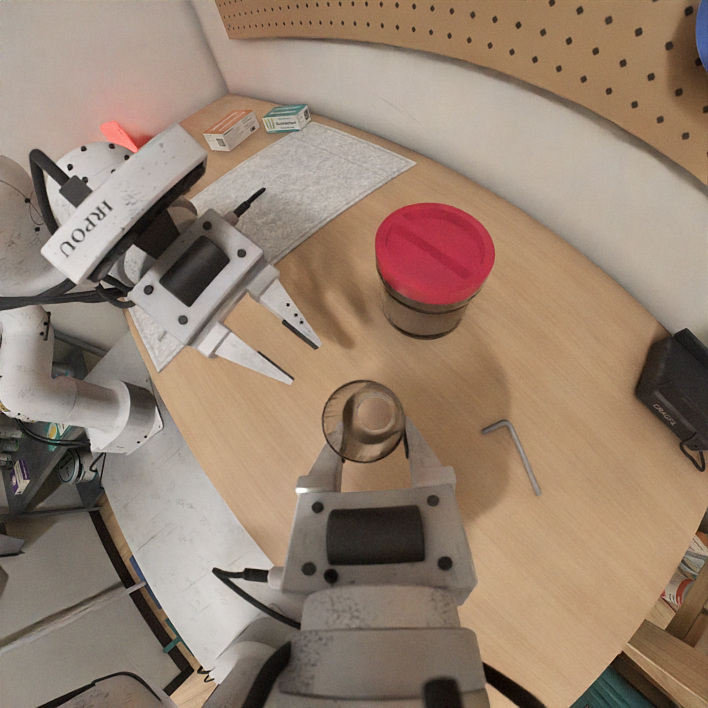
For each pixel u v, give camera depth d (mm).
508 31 176
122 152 128
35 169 73
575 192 284
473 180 404
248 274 176
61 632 540
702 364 217
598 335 290
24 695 292
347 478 275
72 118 427
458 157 388
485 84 257
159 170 96
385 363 309
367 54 323
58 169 76
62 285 152
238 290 176
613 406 261
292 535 114
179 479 435
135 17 349
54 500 926
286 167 447
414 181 401
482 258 224
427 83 310
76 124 445
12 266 117
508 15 161
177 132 95
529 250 339
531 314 309
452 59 255
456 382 294
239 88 629
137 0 320
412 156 425
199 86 608
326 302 342
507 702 170
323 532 115
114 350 547
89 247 87
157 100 558
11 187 92
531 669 180
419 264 234
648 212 221
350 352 318
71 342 819
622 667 571
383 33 263
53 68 312
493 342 303
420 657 55
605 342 286
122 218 93
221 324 167
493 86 252
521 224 354
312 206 400
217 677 256
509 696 52
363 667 53
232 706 176
